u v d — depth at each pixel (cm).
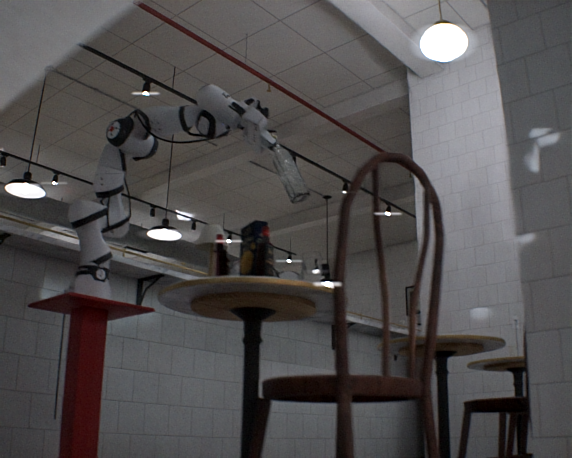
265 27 525.8
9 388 254.1
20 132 710.4
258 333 196.9
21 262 270.5
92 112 667.4
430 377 155.1
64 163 794.9
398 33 481.5
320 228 1032.1
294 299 186.6
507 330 437.7
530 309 185.7
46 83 608.8
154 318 322.0
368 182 845.8
